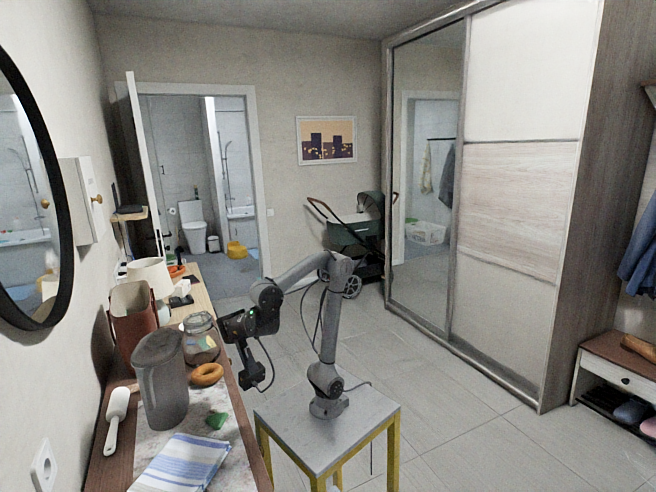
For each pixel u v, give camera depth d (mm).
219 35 3166
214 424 960
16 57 899
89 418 995
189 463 845
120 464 867
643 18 1612
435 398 2239
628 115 1739
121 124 3008
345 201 4123
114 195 1987
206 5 2717
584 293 1957
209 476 810
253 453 883
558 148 1796
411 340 2897
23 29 994
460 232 2490
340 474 1407
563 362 2037
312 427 1004
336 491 1333
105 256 1627
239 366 2644
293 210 3870
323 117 3744
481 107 2174
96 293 1330
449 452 1852
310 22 3192
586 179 1715
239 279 4370
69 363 908
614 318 2181
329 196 4019
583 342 2038
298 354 2765
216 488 795
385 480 1713
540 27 1785
